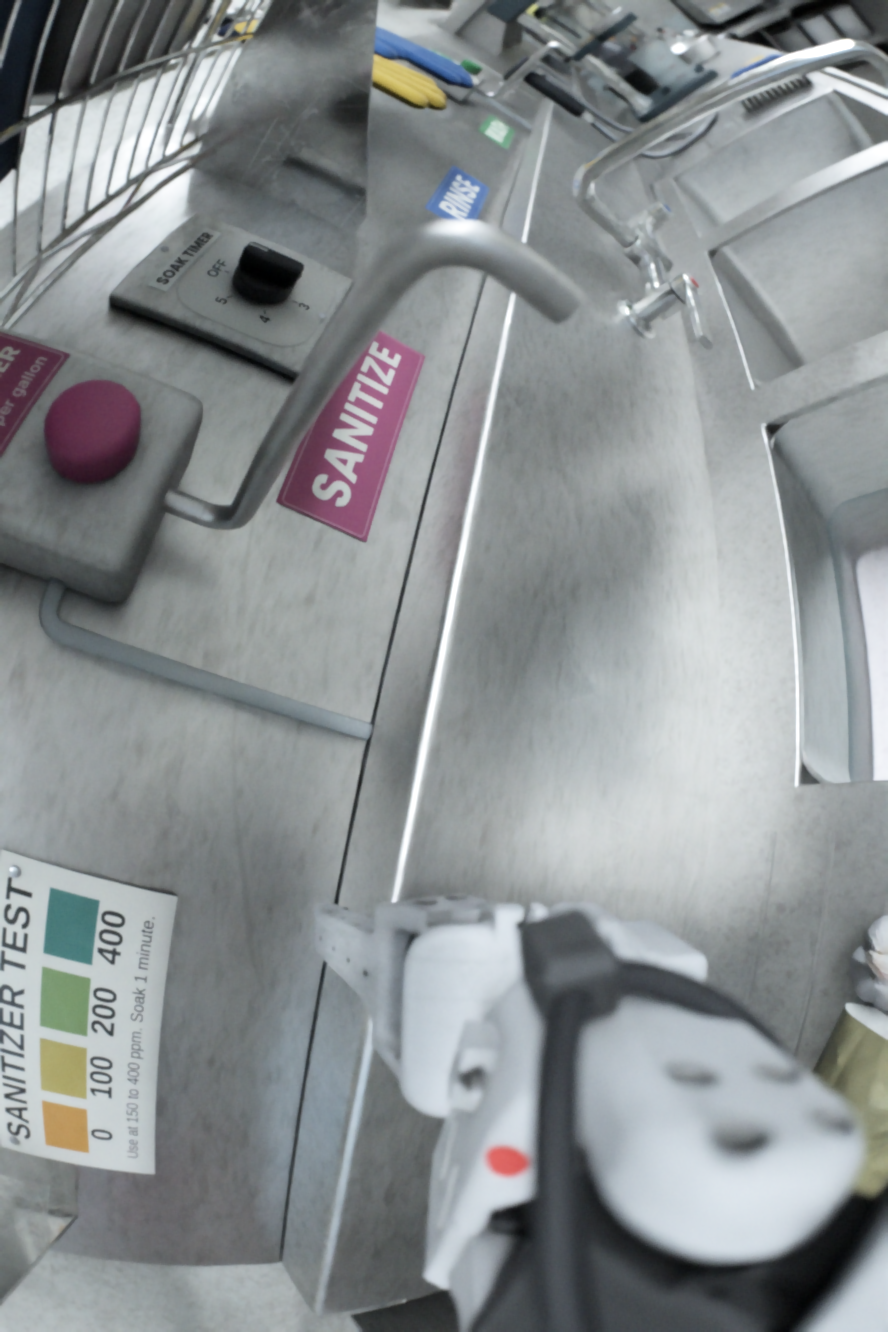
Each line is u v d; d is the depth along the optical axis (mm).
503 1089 56
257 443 226
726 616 348
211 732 200
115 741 177
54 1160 114
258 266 206
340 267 268
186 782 191
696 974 89
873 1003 160
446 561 228
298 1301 145
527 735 227
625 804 260
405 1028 90
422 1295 168
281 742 216
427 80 257
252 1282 138
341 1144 152
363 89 163
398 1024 114
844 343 483
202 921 185
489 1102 57
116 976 157
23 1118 113
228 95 156
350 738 235
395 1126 162
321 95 166
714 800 315
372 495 258
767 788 284
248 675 212
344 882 215
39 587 165
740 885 277
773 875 261
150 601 192
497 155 428
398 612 261
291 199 248
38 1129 115
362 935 126
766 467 342
